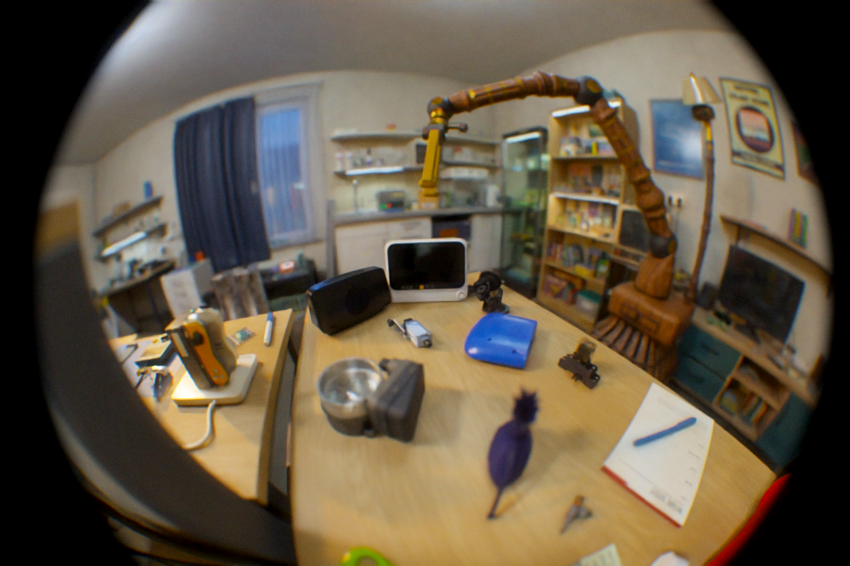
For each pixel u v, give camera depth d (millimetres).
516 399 199
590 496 154
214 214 1693
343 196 2297
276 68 1298
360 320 519
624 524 107
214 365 228
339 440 250
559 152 1671
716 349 609
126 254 1233
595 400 279
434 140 595
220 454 159
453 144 2522
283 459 269
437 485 199
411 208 2480
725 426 466
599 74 1103
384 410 231
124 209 999
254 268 1099
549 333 455
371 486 196
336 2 688
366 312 518
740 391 519
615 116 515
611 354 367
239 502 103
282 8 564
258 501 132
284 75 1478
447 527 154
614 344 858
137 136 817
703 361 685
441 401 315
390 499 183
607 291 1361
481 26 1099
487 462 222
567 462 202
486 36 1239
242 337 377
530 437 202
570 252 1756
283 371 414
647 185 588
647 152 1065
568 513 140
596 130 1373
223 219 1794
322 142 1992
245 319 457
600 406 267
